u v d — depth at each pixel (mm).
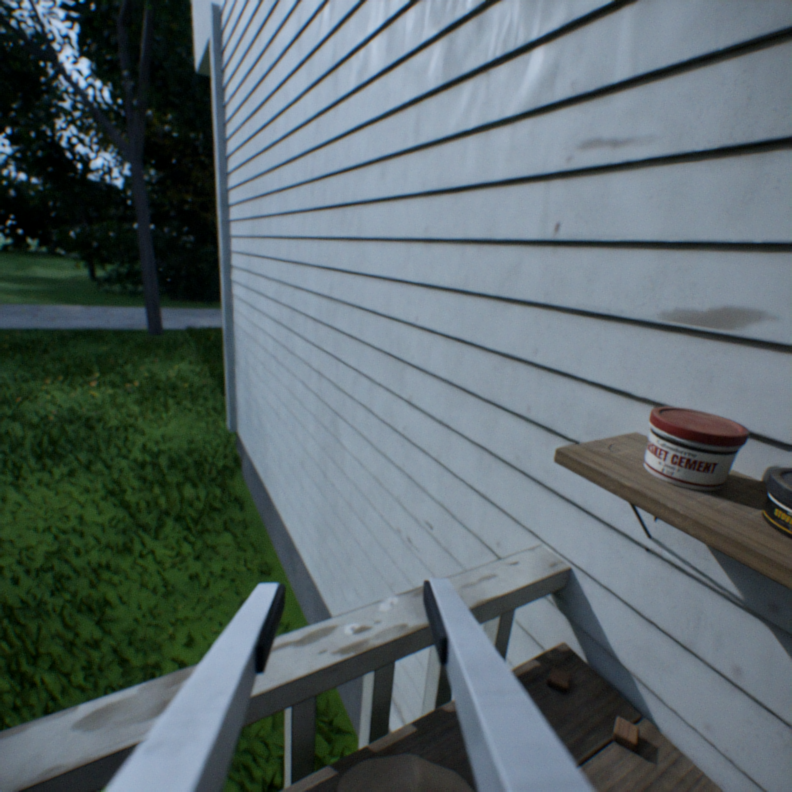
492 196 839
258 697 490
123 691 478
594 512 691
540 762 75
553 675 662
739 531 389
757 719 523
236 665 99
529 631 840
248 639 110
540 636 817
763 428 490
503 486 876
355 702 1838
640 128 583
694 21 519
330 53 1417
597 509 686
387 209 1190
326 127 1497
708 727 568
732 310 508
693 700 583
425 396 1097
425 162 1018
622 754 577
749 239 487
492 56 800
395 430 1260
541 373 771
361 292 1368
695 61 526
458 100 899
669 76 552
